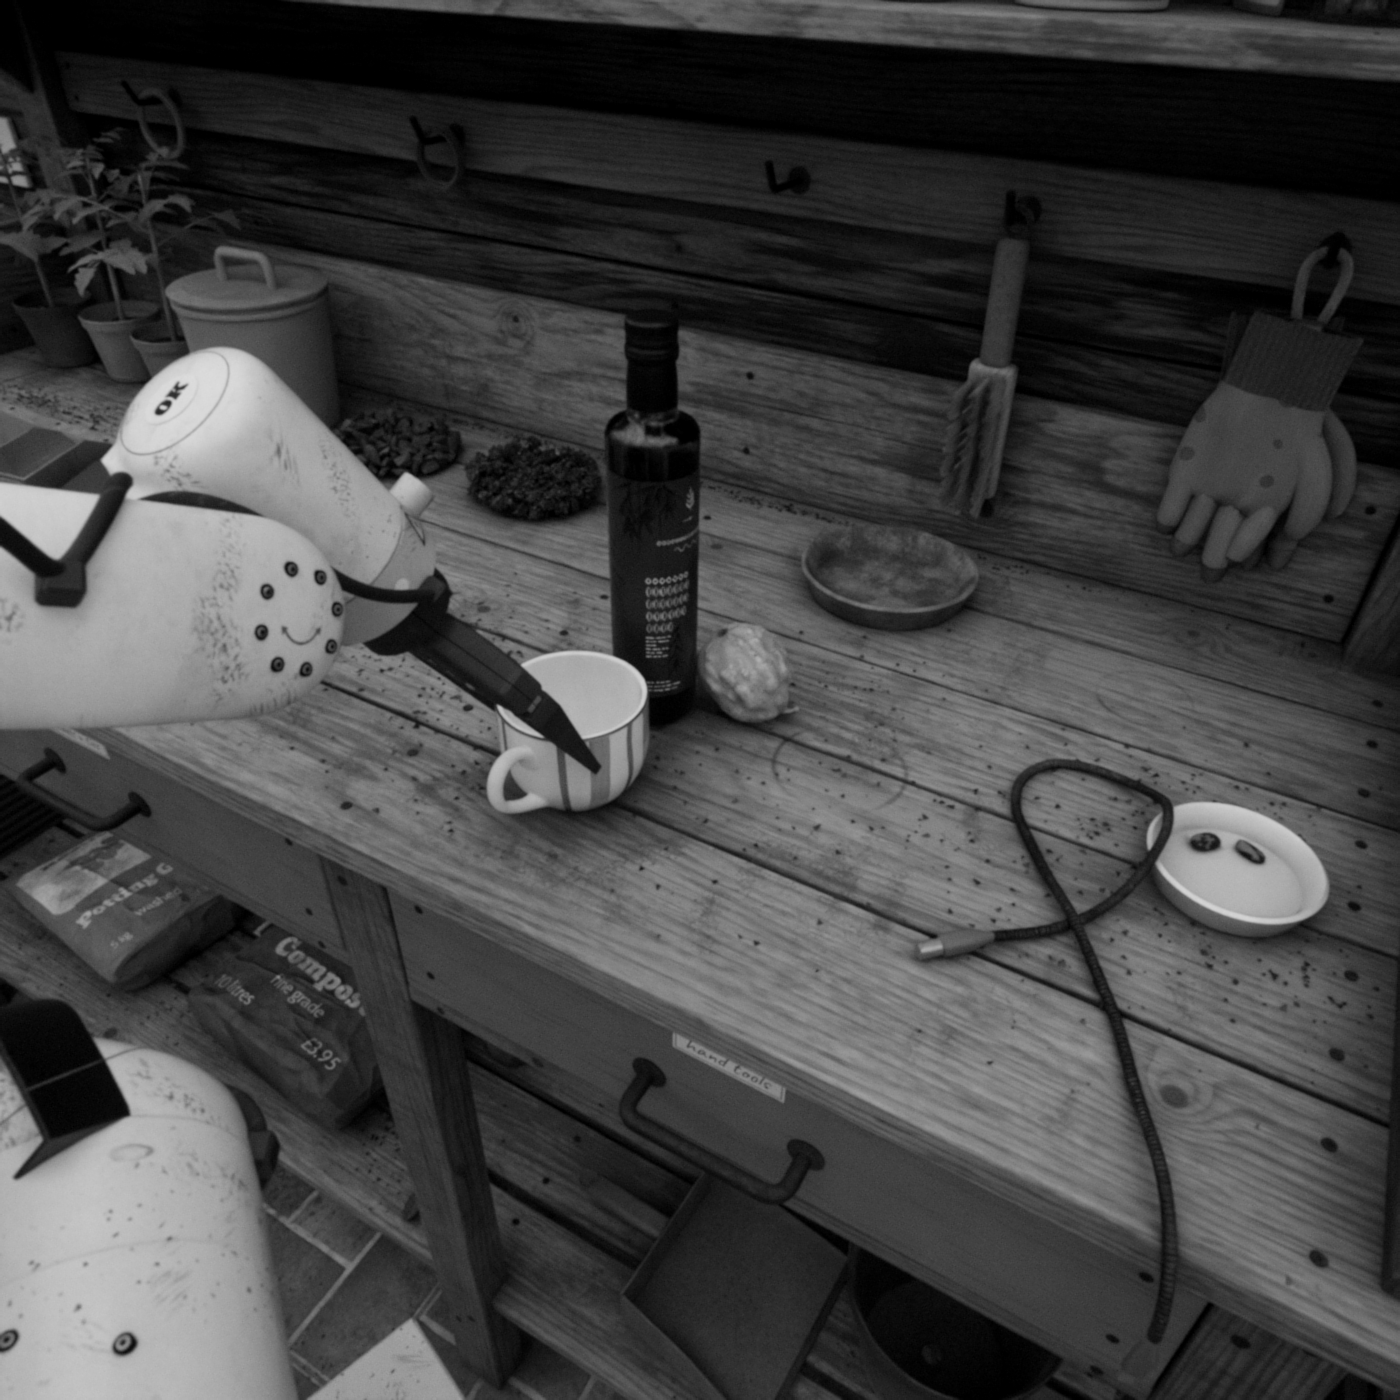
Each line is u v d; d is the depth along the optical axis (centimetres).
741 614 91.4
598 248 109.0
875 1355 86.9
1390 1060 56.6
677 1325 110.4
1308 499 79.3
